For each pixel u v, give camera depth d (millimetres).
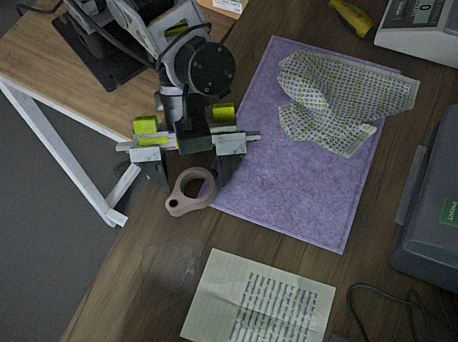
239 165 780
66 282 1660
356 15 857
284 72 819
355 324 668
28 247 1722
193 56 579
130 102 897
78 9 585
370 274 697
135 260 725
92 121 891
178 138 626
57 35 976
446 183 607
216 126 699
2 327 1607
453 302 667
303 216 737
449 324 649
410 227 606
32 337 1587
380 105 795
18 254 1713
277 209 745
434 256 597
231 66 606
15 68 946
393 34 825
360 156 776
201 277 707
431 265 622
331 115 773
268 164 778
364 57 862
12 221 1769
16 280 1673
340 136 766
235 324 676
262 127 808
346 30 890
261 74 854
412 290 673
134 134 702
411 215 636
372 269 699
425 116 803
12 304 1638
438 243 571
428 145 700
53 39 973
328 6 897
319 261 709
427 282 687
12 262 1702
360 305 679
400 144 783
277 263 711
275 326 672
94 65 926
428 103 814
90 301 702
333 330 667
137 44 942
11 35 983
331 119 769
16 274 1682
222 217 746
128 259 726
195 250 726
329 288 690
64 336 683
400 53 861
